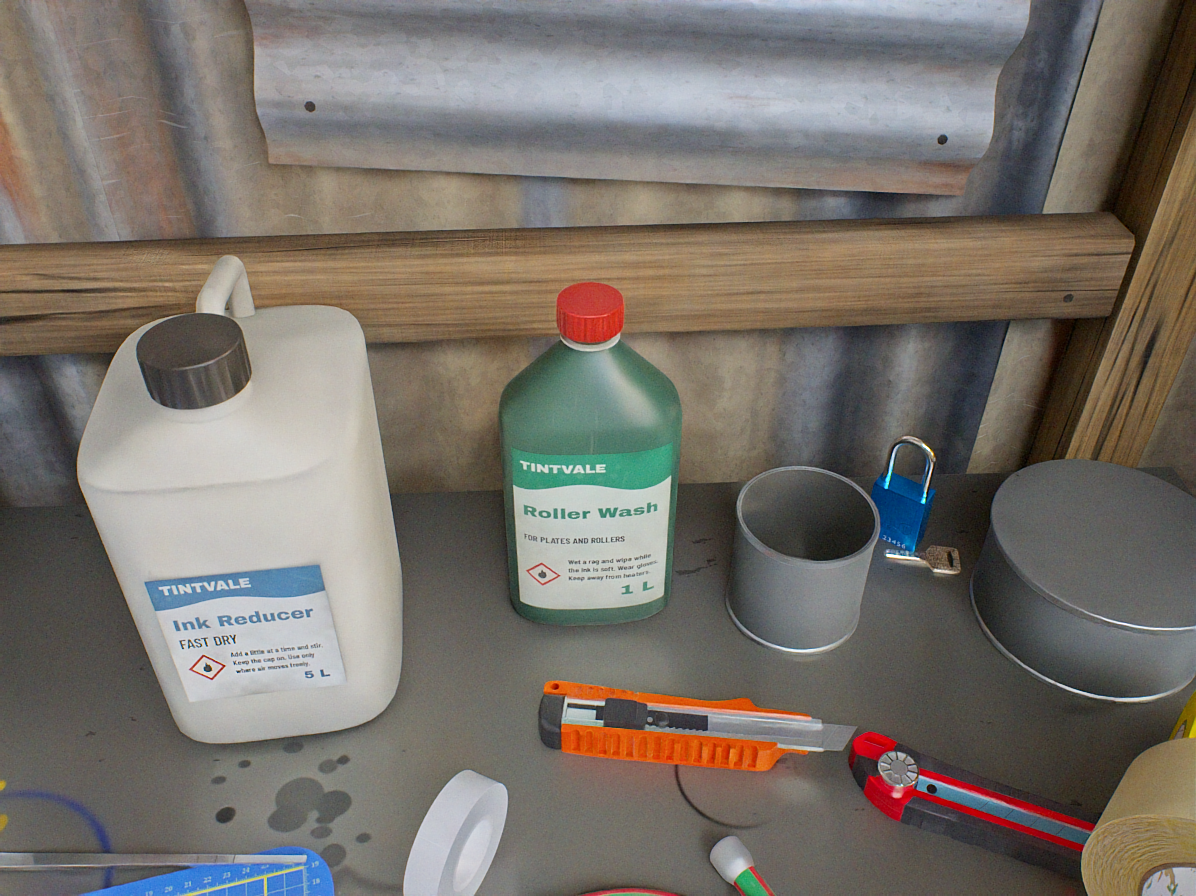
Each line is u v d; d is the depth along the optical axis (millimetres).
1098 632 631
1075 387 850
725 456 922
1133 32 722
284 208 764
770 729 624
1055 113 744
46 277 714
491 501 804
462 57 683
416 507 798
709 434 910
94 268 714
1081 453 873
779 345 869
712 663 683
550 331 768
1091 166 783
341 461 528
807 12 664
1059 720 651
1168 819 428
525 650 691
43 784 610
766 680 673
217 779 613
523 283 739
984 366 879
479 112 691
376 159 723
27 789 607
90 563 749
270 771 618
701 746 615
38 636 696
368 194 755
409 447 904
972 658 689
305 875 564
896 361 873
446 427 892
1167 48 704
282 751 629
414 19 660
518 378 626
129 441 504
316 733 639
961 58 702
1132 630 619
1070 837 573
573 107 694
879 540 774
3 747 629
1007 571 668
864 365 888
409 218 776
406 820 594
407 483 925
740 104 704
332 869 571
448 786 531
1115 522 684
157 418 503
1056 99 738
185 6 660
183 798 604
